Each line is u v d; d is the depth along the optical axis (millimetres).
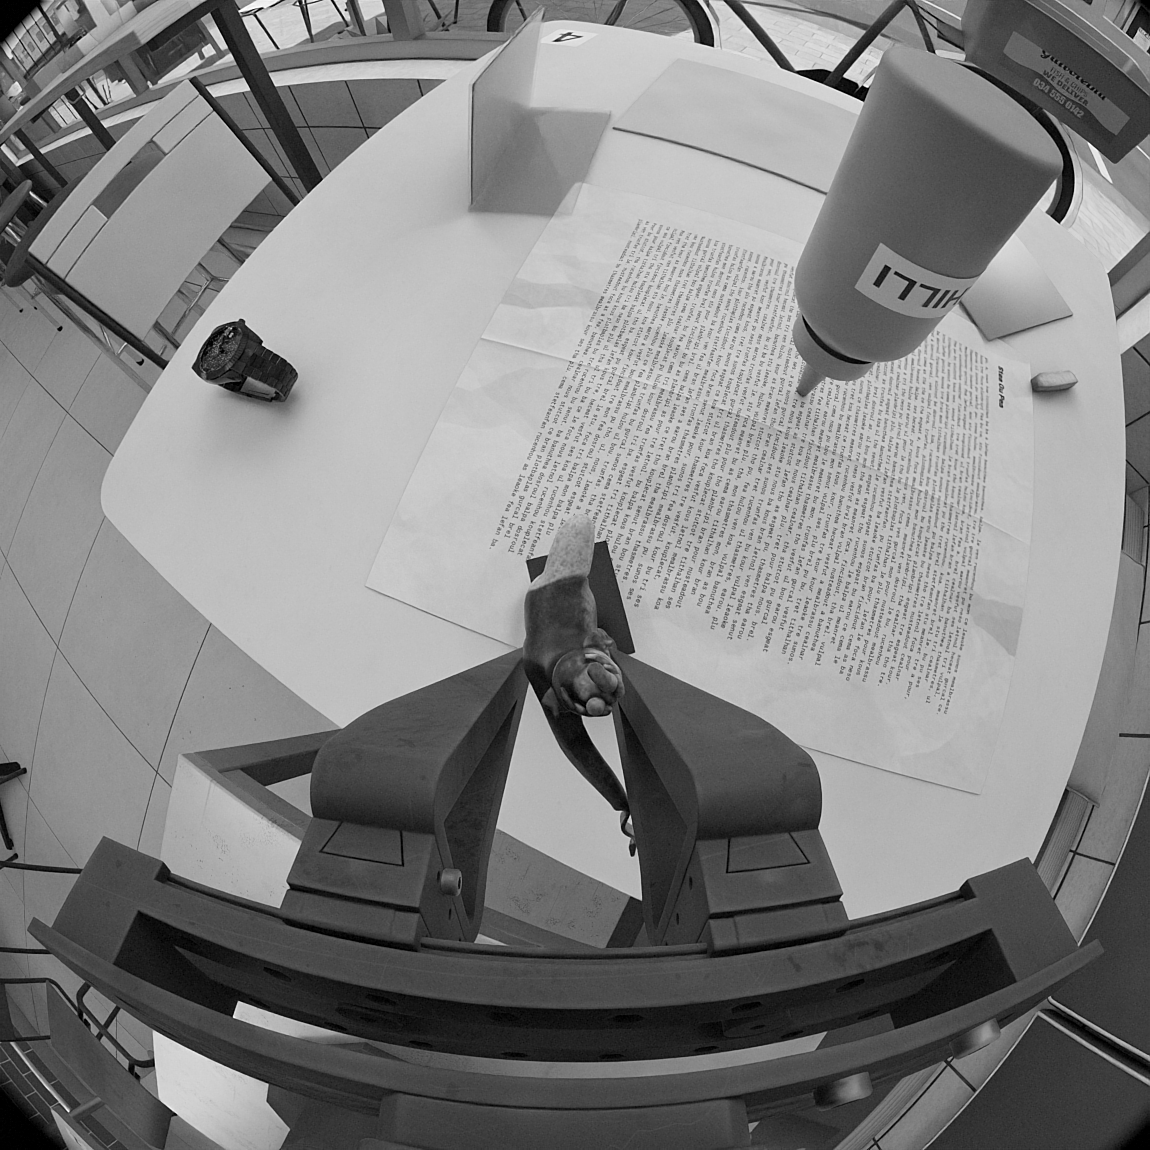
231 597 260
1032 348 283
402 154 329
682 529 260
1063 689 236
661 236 299
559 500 265
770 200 307
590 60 357
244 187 532
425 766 69
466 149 326
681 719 90
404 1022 57
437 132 334
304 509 268
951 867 220
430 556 261
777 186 311
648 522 262
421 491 268
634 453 269
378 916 53
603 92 341
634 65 353
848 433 269
